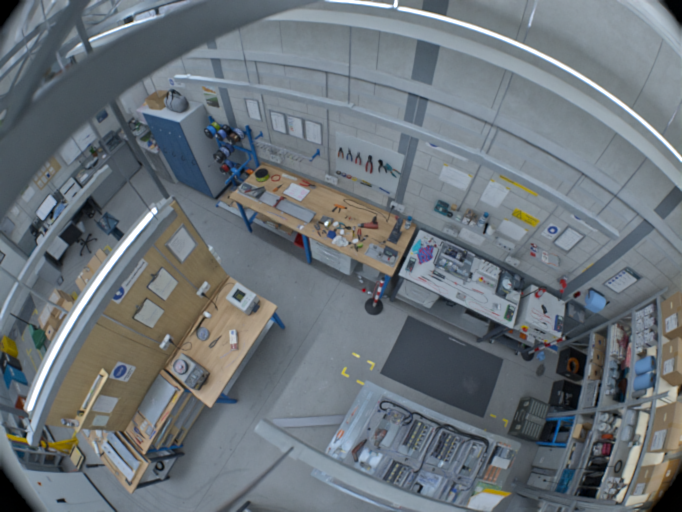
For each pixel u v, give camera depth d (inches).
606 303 94.58
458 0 49.70
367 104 93.87
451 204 111.55
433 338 140.09
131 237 63.25
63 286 147.28
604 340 101.65
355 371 131.76
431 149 95.85
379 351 137.13
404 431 87.62
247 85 84.56
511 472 97.52
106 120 169.67
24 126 5.92
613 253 76.82
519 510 78.38
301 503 95.00
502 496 63.96
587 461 61.23
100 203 182.39
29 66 4.84
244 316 111.86
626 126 26.86
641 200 55.65
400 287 133.80
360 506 94.64
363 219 135.74
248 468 103.31
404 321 145.46
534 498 73.00
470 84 68.67
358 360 134.72
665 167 24.14
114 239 170.53
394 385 127.82
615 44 32.10
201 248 97.01
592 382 88.38
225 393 116.26
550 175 75.14
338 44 78.16
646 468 27.35
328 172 134.80
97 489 76.22
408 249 152.85
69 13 5.06
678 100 25.77
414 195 119.09
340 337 140.96
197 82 93.85
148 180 202.12
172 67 120.67
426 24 35.96
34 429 24.78
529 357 129.96
